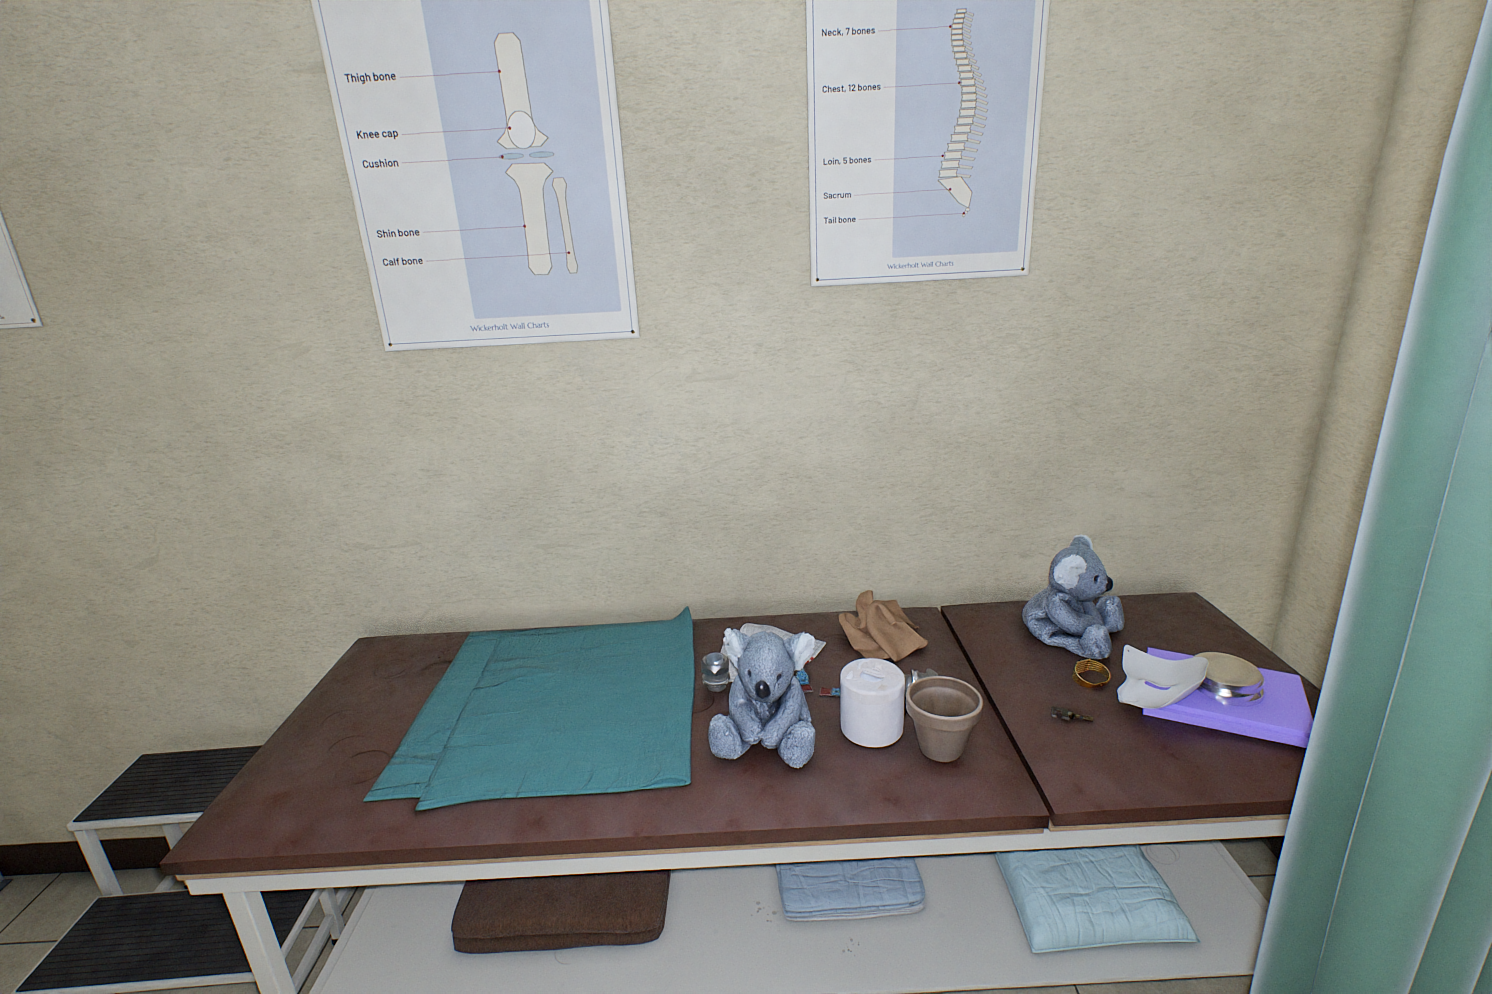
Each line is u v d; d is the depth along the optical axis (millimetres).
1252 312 1478
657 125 1343
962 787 1115
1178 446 1570
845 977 1294
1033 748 1198
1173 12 1298
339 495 1570
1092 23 1301
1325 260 1446
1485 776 635
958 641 1536
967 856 1522
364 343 1464
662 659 1463
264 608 1657
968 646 1494
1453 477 571
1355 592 615
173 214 1377
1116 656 1398
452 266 1415
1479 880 680
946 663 1410
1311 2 1297
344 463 1546
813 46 1302
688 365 1491
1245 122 1360
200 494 1563
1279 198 1406
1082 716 1228
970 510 1610
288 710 1749
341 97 1314
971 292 1454
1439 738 630
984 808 1090
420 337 1459
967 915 1395
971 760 1160
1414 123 1311
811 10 1283
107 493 1558
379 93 1313
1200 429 1558
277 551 1611
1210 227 1421
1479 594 583
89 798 1823
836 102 1333
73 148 1336
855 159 1365
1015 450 1566
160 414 1504
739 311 1457
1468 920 695
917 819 1082
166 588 1635
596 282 1430
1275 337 1495
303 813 1123
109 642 1678
